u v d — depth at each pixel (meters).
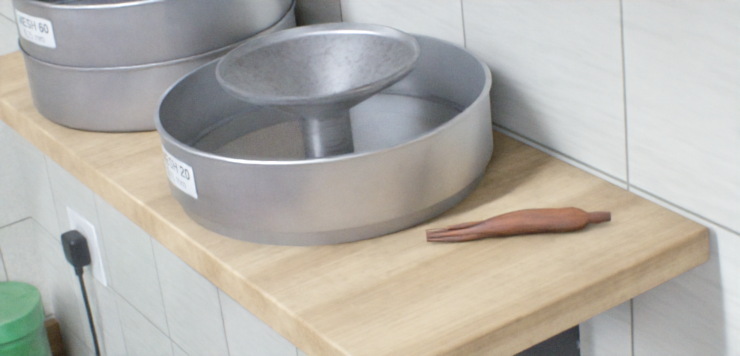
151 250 1.613
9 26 1.789
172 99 0.935
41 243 1.980
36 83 1.047
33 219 1.975
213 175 0.841
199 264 0.867
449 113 0.972
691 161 0.817
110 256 1.743
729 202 0.801
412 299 0.779
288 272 0.819
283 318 0.789
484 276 0.792
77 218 1.797
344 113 0.902
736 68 0.762
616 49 0.840
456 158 0.853
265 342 1.425
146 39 0.988
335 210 0.829
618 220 0.833
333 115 0.893
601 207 0.849
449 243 0.830
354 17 1.078
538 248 0.814
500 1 0.920
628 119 0.852
